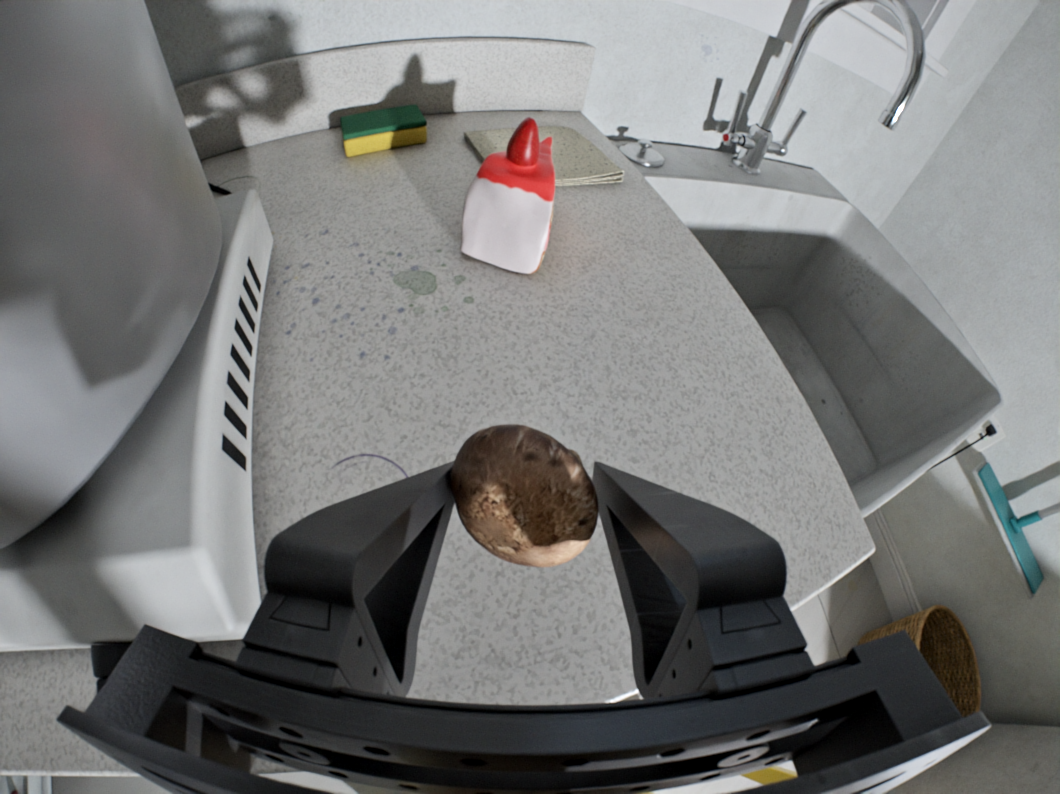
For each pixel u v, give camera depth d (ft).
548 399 0.834
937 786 1.710
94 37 0.197
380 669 0.248
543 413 0.816
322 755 0.171
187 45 0.902
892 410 2.119
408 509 0.312
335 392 0.785
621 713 0.176
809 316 2.688
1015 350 2.041
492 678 0.563
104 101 0.235
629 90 1.672
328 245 1.000
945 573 2.787
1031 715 1.697
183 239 0.431
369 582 0.240
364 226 1.051
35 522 0.292
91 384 0.318
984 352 2.322
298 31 1.050
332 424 0.750
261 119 1.220
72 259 0.256
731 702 0.166
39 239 0.214
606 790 0.191
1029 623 1.882
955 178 2.184
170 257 0.408
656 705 0.180
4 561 0.306
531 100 1.543
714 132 1.970
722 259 2.291
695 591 0.222
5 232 0.181
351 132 1.178
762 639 0.194
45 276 0.231
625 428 0.821
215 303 0.588
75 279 0.265
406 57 1.230
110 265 0.307
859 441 2.360
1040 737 1.423
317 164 1.220
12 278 0.199
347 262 0.972
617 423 0.824
